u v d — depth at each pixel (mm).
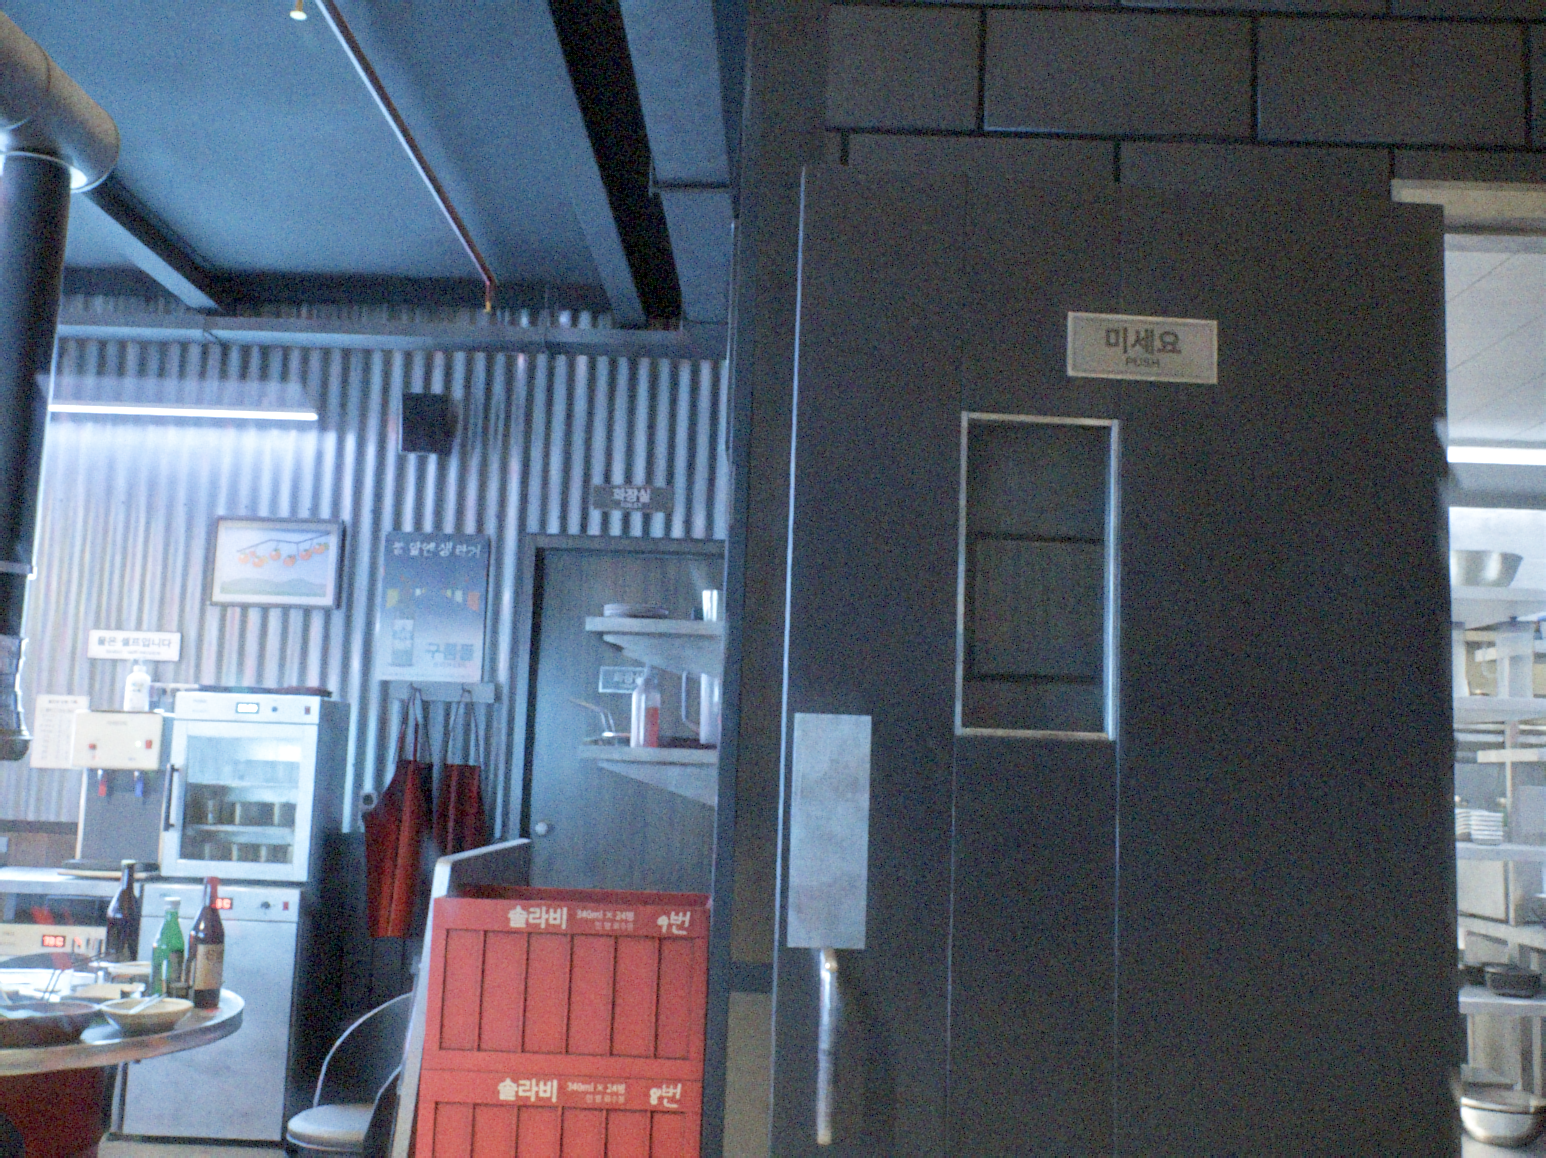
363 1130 3363
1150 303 2161
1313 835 2084
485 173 4478
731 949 2147
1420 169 2278
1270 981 2055
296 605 5631
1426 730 2114
